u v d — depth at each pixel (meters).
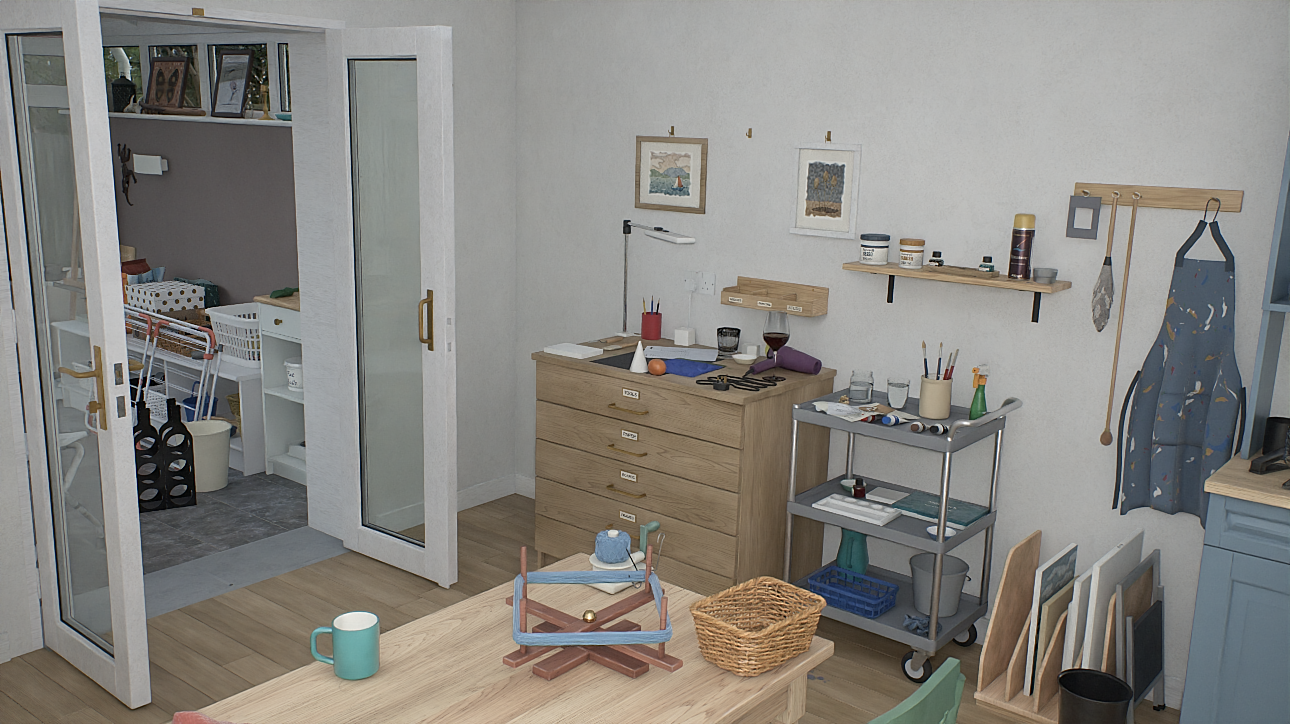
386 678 2.026
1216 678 2.978
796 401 3.884
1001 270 3.635
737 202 4.239
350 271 4.249
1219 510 2.908
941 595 3.685
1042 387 3.608
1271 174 3.121
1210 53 3.170
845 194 3.939
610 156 4.600
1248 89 3.126
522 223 4.979
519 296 5.062
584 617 2.113
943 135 3.690
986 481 3.777
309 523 4.766
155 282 6.183
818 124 3.973
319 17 4.095
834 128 3.936
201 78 6.340
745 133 4.171
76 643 3.516
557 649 2.149
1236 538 2.893
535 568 4.402
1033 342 3.604
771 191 4.137
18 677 3.505
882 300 3.918
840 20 3.861
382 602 4.070
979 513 3.667
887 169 3.832
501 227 4.943
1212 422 3.241
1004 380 3.684
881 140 3.830
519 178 4.949
